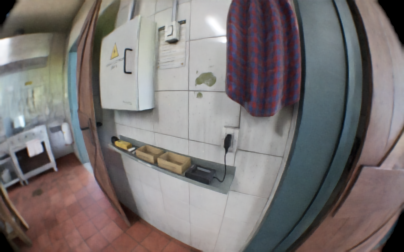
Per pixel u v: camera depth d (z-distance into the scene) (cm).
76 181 138.7
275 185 40.3
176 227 82.9
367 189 13.1
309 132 26.1
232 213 55.6
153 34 48.2
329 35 16.3
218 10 35.6
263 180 44.9
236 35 28.1
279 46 23.6
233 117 44.7
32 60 85.3
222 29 37.6
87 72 57.8
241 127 44.3
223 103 45.0
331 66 19.0
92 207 105.9
